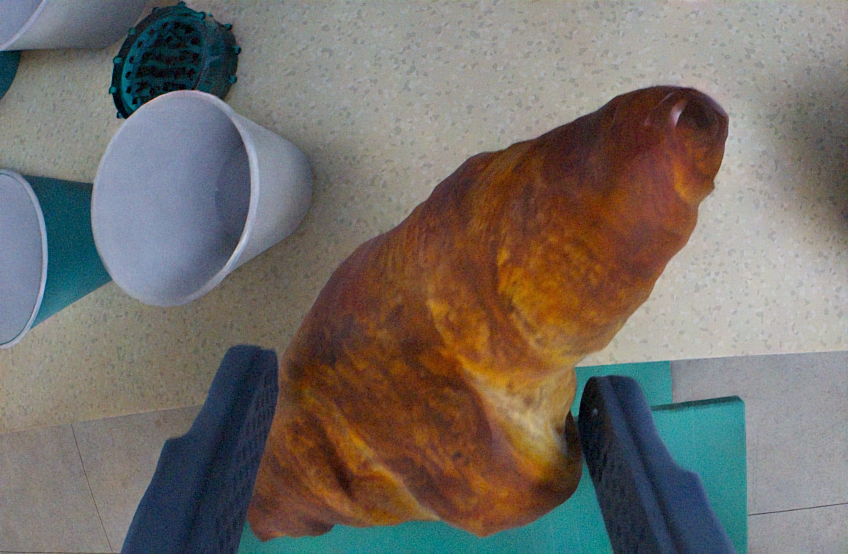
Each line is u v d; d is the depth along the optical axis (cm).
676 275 29.0
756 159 27.5
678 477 12.2
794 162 27.7
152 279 18.9
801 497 120.3
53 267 17.3
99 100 21.2
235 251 17.9
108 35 18.9
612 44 24.8
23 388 25.6
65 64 19.8
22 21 14.8
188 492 8.4
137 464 100.8
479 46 24.1
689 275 29.1
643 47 25.0
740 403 34.7
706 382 109.8
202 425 9.7
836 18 25.2
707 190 9.6
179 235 21.6
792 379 111.5
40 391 25.9
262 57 22.6
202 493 8.6
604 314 10.6
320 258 26.5
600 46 24.8
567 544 36.4
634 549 11.5
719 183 27.7
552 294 10.2
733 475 36.1
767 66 25.9
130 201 18.3
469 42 24.0
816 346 31.1
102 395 26.8
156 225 20.2
